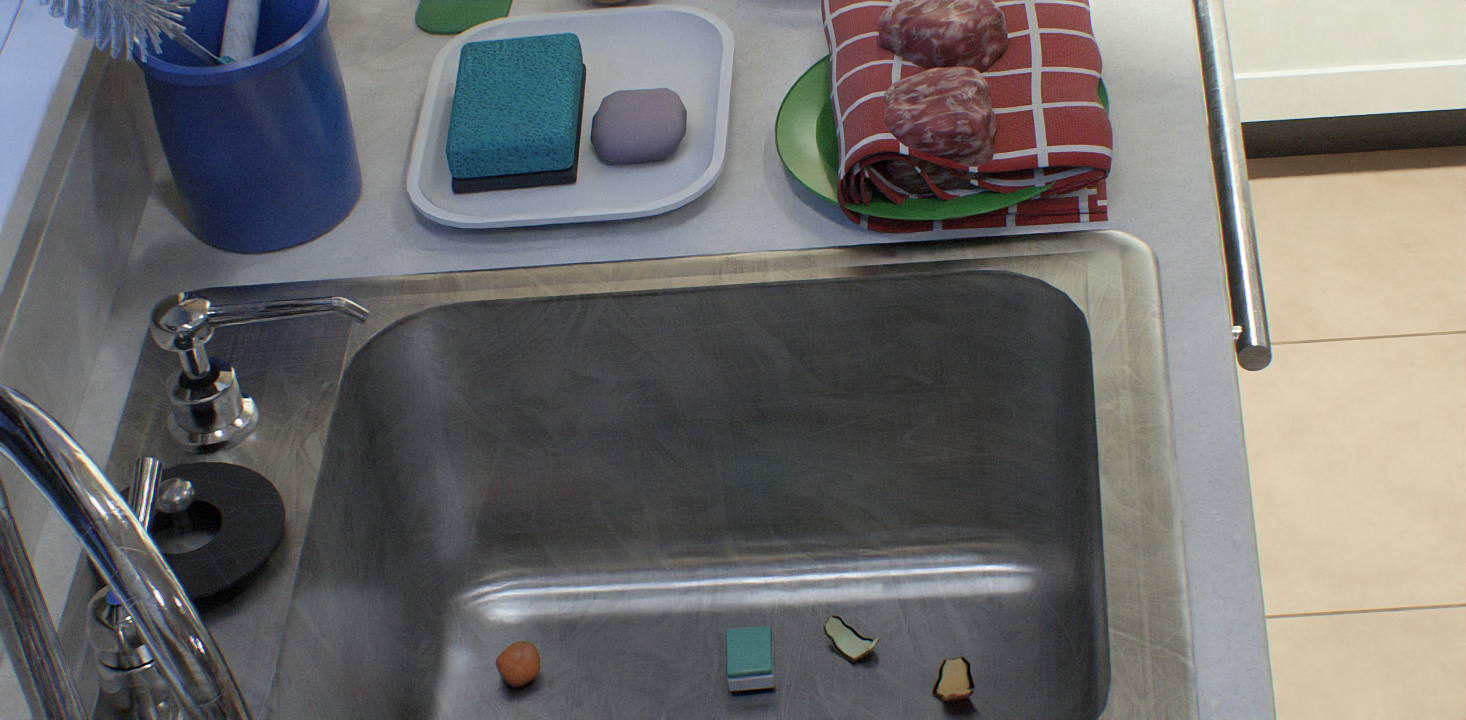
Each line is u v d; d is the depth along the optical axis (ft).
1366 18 9.814
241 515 5.070
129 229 5.768
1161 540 4.810
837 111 5.620
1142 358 5.153
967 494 5.712
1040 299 5.375
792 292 5.449
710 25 6.023
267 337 5.498
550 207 5.698
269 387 5.387
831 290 5.441
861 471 5.692
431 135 5.856
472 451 5.705
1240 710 4.533
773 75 5.959
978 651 5.613
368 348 5.456
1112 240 5.408
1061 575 5.686
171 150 5.621
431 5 6.289
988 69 5.693
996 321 5.455
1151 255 5.366
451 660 5.747
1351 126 10.421
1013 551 5.749
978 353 5.508
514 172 5.727
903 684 5.575
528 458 5.717
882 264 5.443
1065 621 5.617
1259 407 9.545
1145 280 5.312
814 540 5.790
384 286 5.563
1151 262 5.350
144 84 5.913
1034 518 5.704
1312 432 9.426
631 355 5.555
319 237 5.732
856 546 5.789
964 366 5.529
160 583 3.575
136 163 5.835
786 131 5.710
